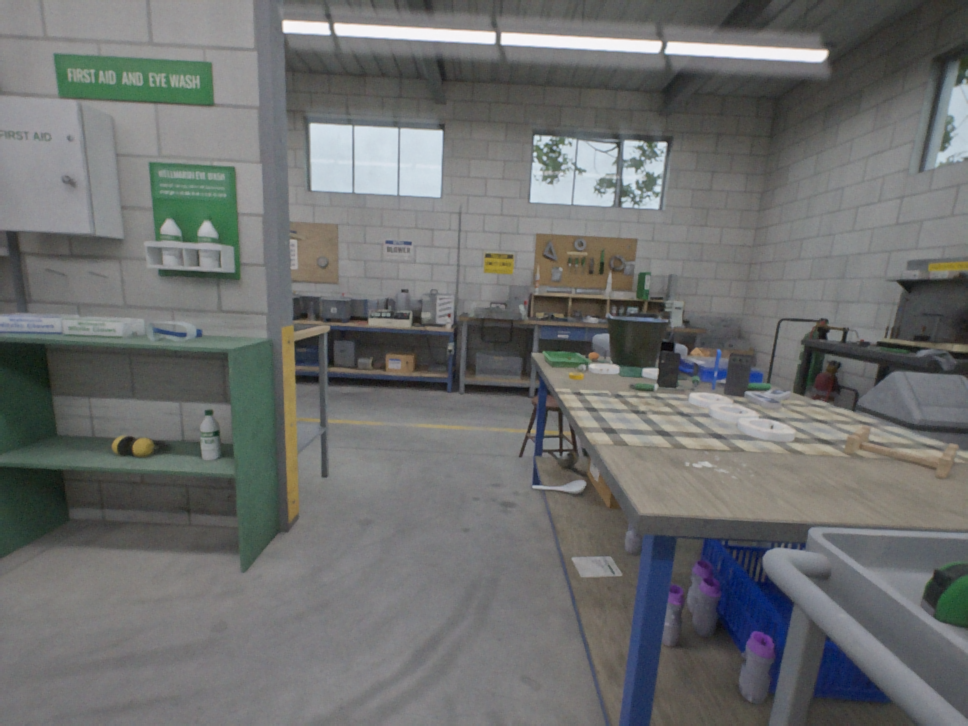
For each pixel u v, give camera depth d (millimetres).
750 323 5065
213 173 1699
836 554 565
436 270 5147
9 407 1710
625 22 3594
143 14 1611
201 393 1878
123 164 1707
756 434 1148
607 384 1739
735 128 4845
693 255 5102
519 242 5083
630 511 765
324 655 1347
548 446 3258
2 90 1659
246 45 1629
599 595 1378
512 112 4824
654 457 978
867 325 3515
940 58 3091
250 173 1711
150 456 1739
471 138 4875
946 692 429
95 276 1788
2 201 1588
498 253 5102
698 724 978
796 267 4357
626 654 1158
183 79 1643
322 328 2333
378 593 1628
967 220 2819
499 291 5189
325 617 1499
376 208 5021
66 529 1921
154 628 1415
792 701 647
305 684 1248
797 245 4359
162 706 1163
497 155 4908
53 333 1639
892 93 3400
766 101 4793
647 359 2149
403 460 2861
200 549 1831
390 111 4827
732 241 5070
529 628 1498
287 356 1881
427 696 1231
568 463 2316
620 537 1714
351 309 4937
